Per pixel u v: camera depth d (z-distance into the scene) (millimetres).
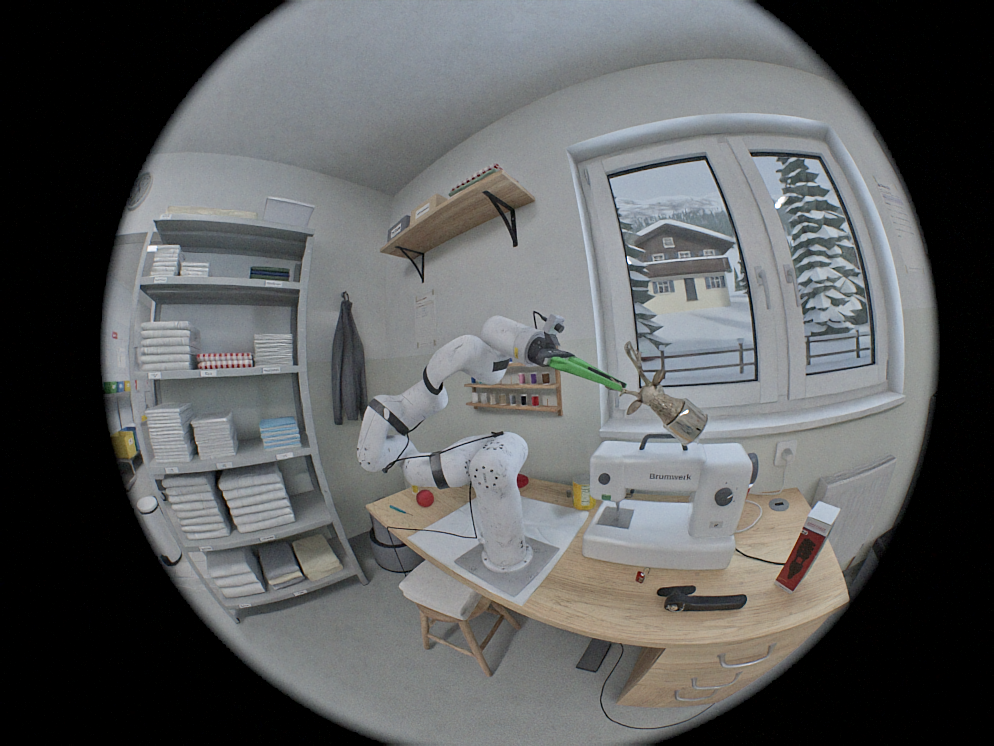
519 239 1013
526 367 1006
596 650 458
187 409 406
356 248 1444
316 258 1200
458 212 997
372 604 687
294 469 972
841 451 304
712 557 295
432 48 513
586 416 870
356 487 1292
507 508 446
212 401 607
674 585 298
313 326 1199
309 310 1176
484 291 1121
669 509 482
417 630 591
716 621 158
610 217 901
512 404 986
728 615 155
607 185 895
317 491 1026
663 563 353
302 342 861
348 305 1347
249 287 703
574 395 896
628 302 884
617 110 721
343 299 1376
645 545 385
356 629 479
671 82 551
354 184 1369
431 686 273
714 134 605
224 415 574
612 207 893
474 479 451
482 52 590
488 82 789
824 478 318
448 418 1278
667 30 317
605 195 904
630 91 669
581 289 873
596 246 962
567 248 897
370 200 1503
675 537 376
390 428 513
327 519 802
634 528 448
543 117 920
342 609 574
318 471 836
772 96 277
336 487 1174
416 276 1426
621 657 405
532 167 967
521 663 452
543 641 575
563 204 896
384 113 848
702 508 353
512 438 549
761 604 129
